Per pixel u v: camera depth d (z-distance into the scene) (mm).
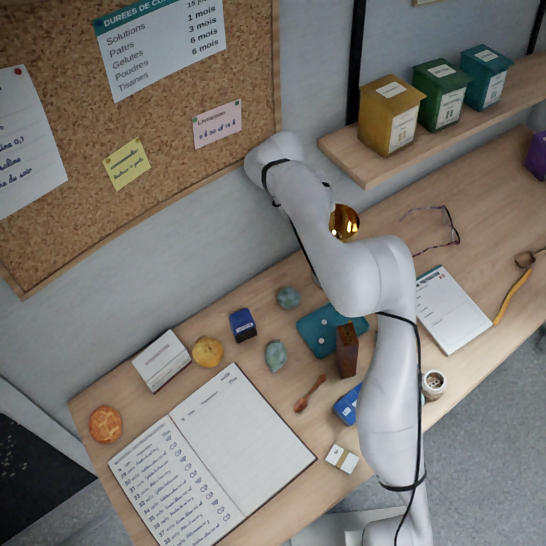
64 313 825
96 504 1576
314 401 1070
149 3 556
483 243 1380
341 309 614
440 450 1922
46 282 726
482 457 1919
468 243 1374
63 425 1009
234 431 991
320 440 1021
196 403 1014
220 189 960
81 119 601
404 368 646
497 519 1771
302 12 790
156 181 805
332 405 1070
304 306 1205
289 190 718
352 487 970
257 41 756
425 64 1033
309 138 1049
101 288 873
